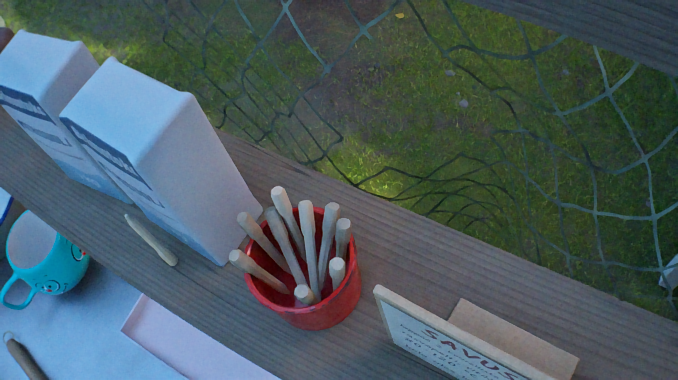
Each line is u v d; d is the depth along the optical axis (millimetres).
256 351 411
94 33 2354
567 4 188
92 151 368
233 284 439
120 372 703
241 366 690
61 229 484
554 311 399
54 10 2508
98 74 351
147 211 455
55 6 2525
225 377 685
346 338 409
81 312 753
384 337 406
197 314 430
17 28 2494
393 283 426
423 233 443
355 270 387
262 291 394
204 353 703
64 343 731
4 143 550
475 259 427
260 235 379
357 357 401
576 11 188
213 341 710
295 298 424
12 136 553
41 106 356
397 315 316
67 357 719
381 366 396
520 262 422
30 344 734
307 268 435
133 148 315
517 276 417
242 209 437
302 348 408
